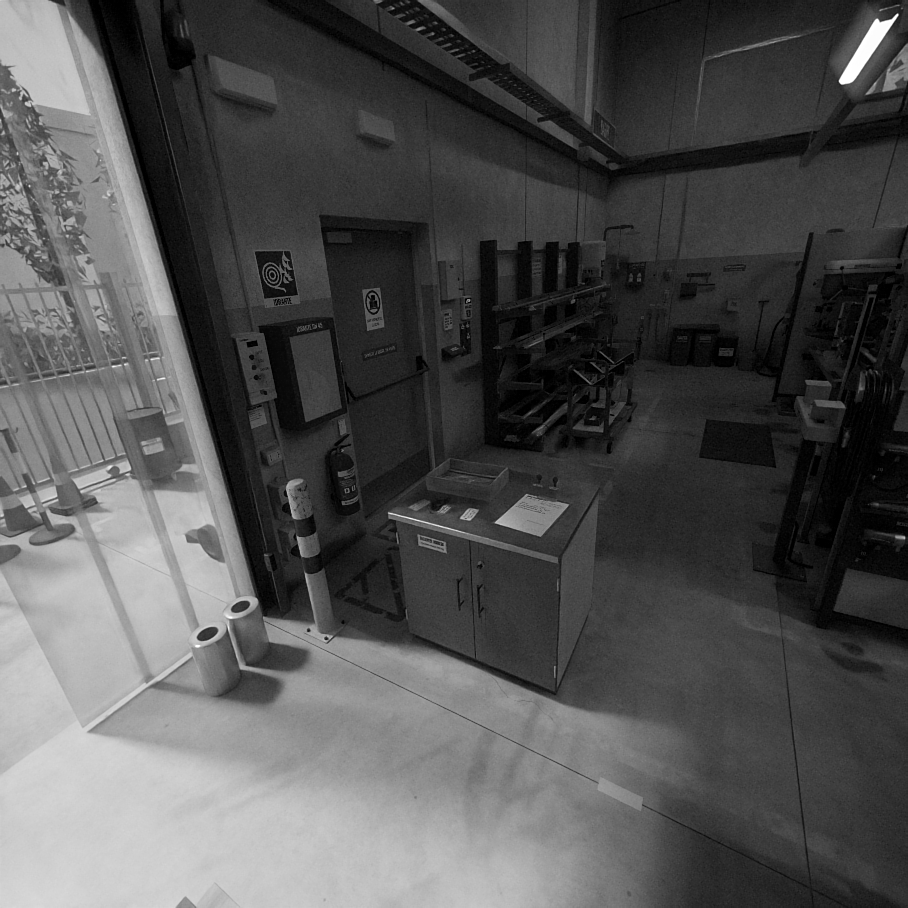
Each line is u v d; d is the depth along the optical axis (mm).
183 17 1751
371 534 3387
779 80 6305
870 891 1397
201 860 1560
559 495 2115
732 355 7434
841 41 5919
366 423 3432
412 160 3237
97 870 1555
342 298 3039
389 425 3682
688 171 7126
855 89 2361
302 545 2265
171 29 1741
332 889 1465
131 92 1754
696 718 1922
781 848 1502
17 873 1565
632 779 1715
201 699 2147
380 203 3017
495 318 4379
